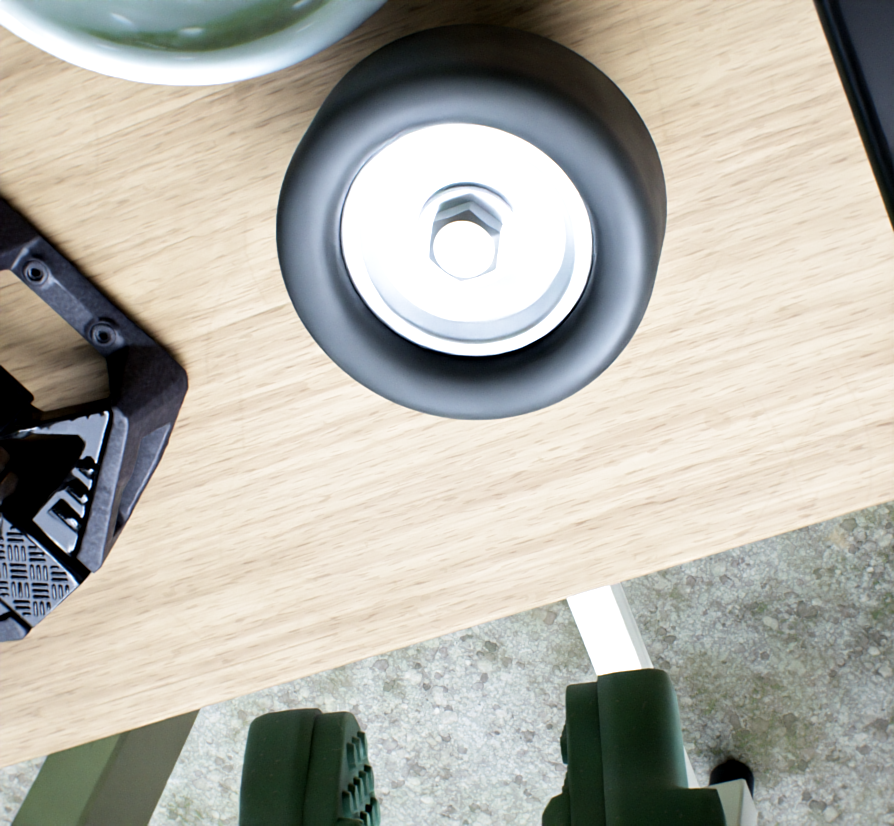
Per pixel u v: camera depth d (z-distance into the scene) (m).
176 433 0.473
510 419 0.461
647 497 0.464
